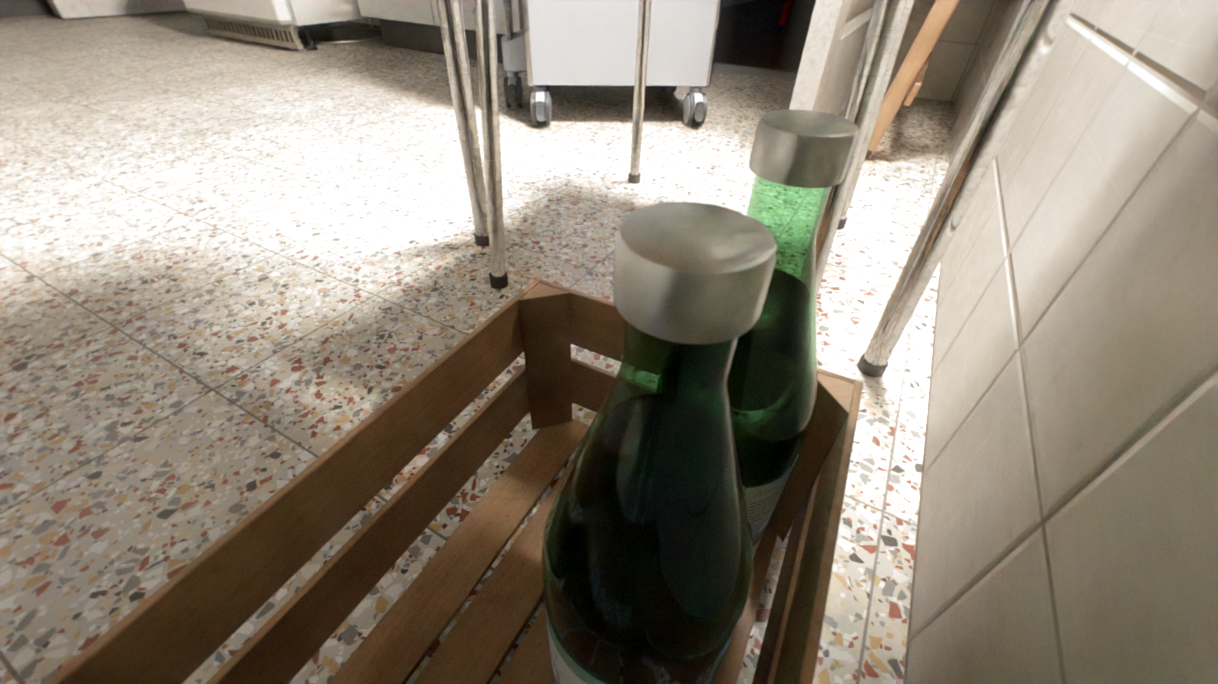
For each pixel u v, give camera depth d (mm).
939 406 455
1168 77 273
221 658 310
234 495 398
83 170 912
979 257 518
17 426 447
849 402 286
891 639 328
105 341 541
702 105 1167
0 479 405
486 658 309
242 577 225
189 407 470
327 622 287
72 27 2139
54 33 2014
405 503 317
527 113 1277
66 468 414
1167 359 190
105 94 1318
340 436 448
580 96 1427
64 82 1406
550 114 1163
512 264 689
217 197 835
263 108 1253
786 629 235
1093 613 178
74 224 748
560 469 423
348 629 324
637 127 852
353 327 571
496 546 365
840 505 233
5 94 1294
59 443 434
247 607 232
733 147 1106
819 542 231
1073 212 328
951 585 295
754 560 362
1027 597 219
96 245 701
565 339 395
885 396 505
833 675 311
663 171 981
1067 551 204
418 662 307
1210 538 145
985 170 382
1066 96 439
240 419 460
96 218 765
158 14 2512
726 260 98
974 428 353
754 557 364
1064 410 247
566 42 1088
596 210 832
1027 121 539
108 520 379
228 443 438
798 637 203
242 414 465
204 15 1974
